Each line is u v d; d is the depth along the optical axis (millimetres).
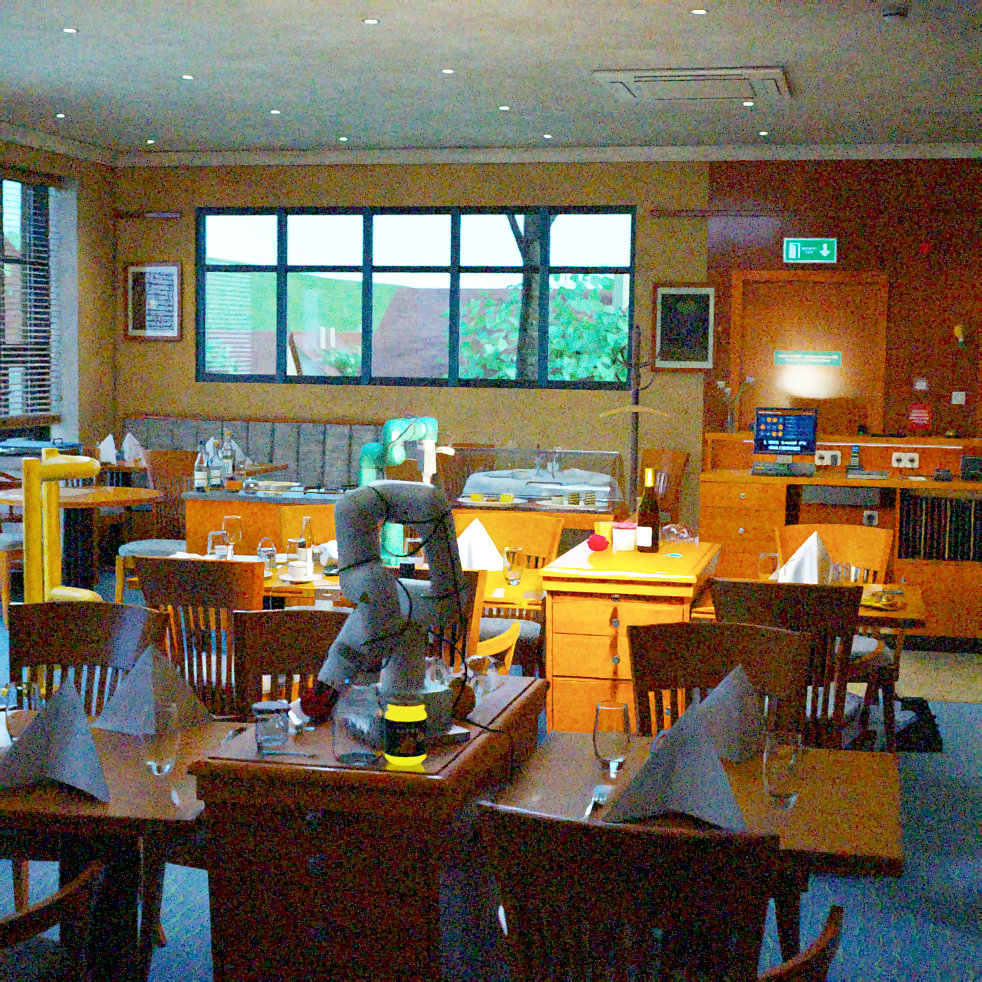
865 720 5486
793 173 11511
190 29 7555
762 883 2501
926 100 9364
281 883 3040
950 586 8973
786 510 9216
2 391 11388
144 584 5580
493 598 5765
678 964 3301
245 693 4370
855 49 7810
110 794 3193
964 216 11282
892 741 6275
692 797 3055
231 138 11595
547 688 3784
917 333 11412
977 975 4366
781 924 3796
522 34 7557
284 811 3004
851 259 11470
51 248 12134
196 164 12462
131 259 12653
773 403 11775
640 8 6938
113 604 4498
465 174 12025
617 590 5642
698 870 2476
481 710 3443
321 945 3039
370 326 12340
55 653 4487
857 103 9517
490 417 12128
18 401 11702
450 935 3055
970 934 4673
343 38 7722
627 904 2516
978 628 8958
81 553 9366
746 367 11797
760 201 11576
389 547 6118
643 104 9680
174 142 11879
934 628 9010
